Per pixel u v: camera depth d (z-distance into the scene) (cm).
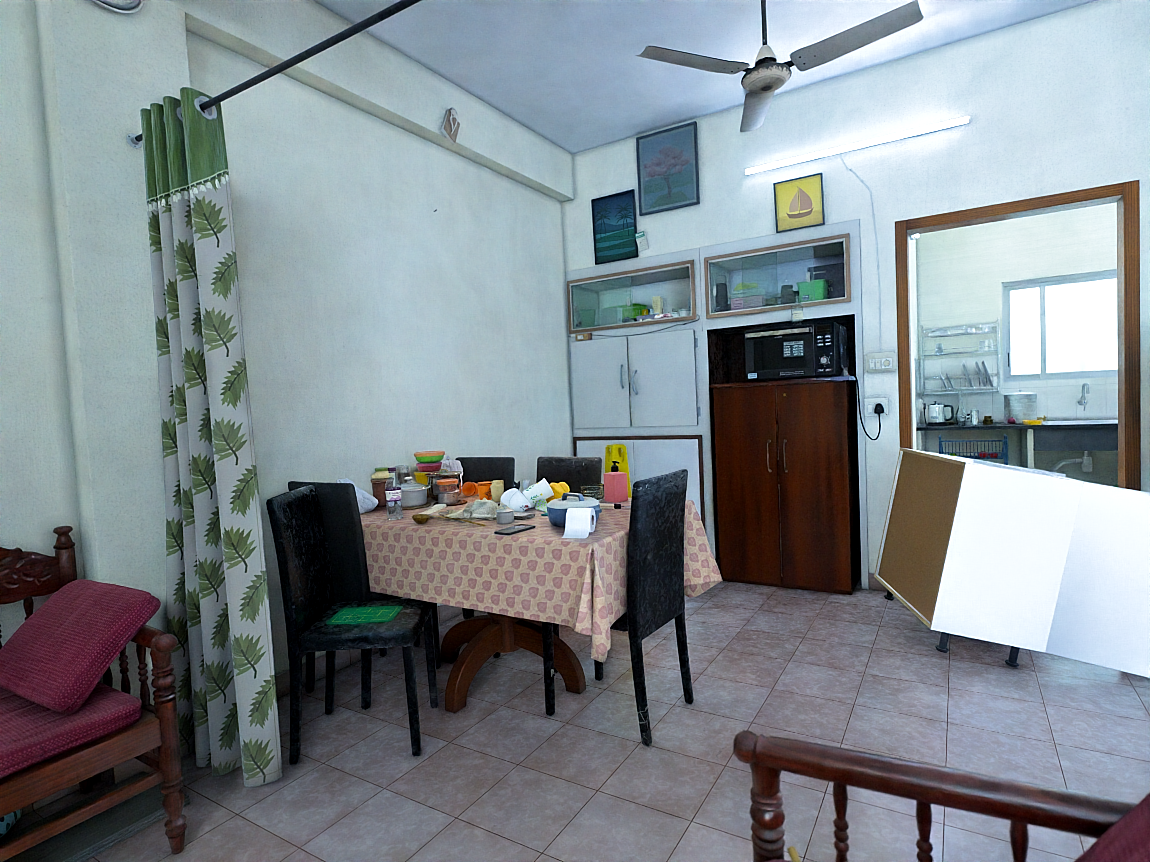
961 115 335.4
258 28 254.1
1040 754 200.7
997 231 562.2
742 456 391.3
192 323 196.4
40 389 200.8
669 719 234.4
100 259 206.0
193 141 187.4
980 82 330.0
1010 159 325.6
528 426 428.7
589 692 259.4
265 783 197.1
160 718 170.6
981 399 576.5
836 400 361.2
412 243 339.6
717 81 364.6
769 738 104.7
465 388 374.4
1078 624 253.3
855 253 366.5
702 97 383.2
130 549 212.2
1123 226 304.0
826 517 368.4
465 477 349.0
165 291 200.0
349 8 282.7
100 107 206.5
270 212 269.4
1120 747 202.2
